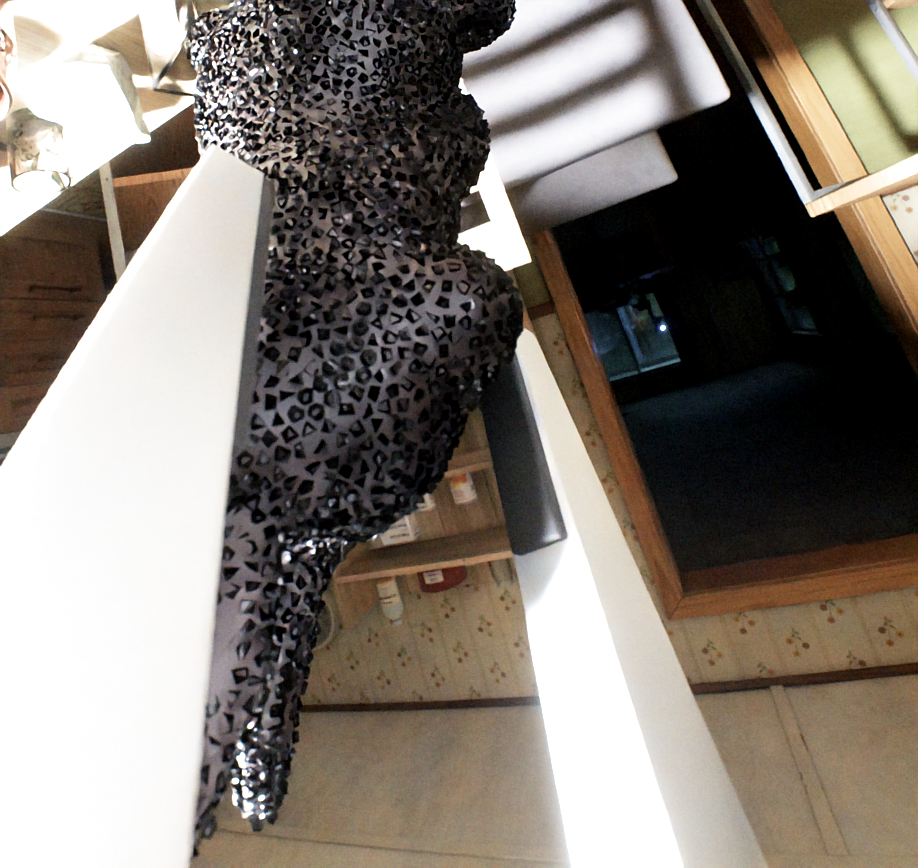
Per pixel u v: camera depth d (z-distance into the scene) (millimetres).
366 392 58
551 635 56
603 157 1656
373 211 69
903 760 1234
